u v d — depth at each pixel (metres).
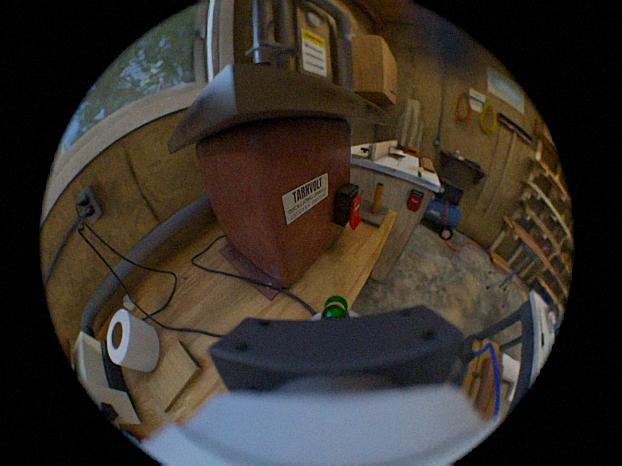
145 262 0.355
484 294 0.809
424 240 1.450
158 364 0.164
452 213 1.230
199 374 0.182
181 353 0.194
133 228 0.284
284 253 0.260
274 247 0.243
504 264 0.881
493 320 0.572
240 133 0.133
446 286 1.005
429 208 1.402
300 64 0.401
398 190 0.649
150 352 0.161
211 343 0.239
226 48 0.158
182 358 0.186
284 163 0.177
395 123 1.328
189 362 0.184
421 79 0.663
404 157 0.816
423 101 0.878
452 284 1.004
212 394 0.155
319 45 0.357
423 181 0.511
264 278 0.358
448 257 1.238
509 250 0.855
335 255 0.408
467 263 1.134
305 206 0.251
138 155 0.209
